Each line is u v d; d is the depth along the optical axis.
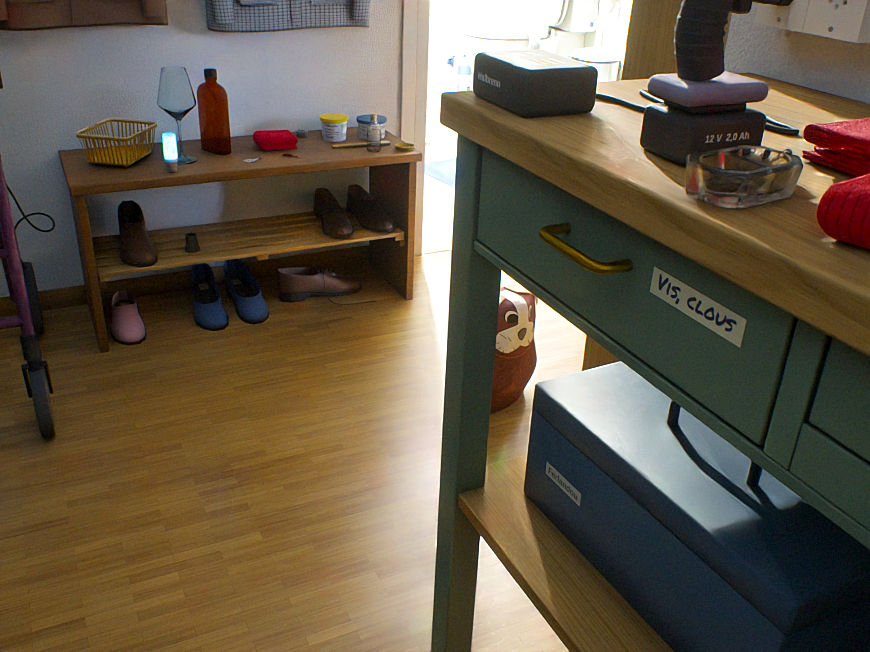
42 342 2.216
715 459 0.900
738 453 0.912
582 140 0.747
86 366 2.117
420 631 1.403
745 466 0.891
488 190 0.886
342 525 1.628
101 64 2.176
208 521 1.624
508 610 1.452
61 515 1.623
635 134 0.773
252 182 2.486
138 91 2.242
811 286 0.507
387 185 2.501
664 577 0.869
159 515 1.634
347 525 1.629
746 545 0.782
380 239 2.627
